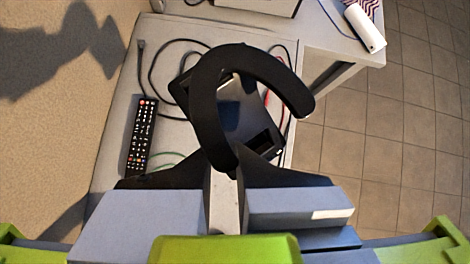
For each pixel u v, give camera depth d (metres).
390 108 1.345
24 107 0.242
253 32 0.475
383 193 1.260
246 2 0.524
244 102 0.131
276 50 0.469
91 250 0.051
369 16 0.567
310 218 0.064
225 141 0.100
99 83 0.394
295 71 0.465
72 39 0.299
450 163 1.295
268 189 0.071
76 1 0.286
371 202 1.251
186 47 0.467
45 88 0.270
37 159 0.277
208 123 0.099
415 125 1.331
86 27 0.323
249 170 0.087
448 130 1.331
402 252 0.058
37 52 0.243
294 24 0.558
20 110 0.236
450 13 1.499
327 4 0.571
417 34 1.444
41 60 0.253
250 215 0.063
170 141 0.435
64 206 0.349
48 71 0.269
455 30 1.472
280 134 0.196
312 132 1.311
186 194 0.069
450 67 1.411
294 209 0.063
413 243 0.060
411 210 1.245
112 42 0.406
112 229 0.057
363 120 1.329
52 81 0.280
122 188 0.075
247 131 0.147
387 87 1.368
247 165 0.092
